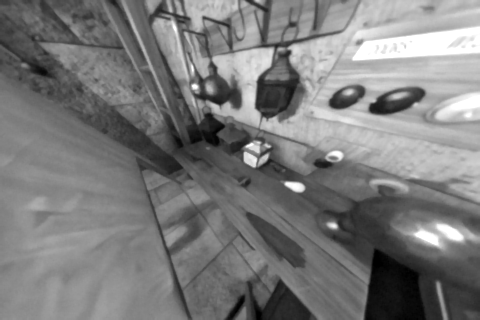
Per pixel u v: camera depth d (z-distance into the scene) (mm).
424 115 187
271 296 658
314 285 252
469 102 146
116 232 252
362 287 250
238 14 271
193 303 637
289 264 281
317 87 270
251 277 717
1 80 317
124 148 668
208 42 384
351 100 222
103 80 612
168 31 495
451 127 178
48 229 171
